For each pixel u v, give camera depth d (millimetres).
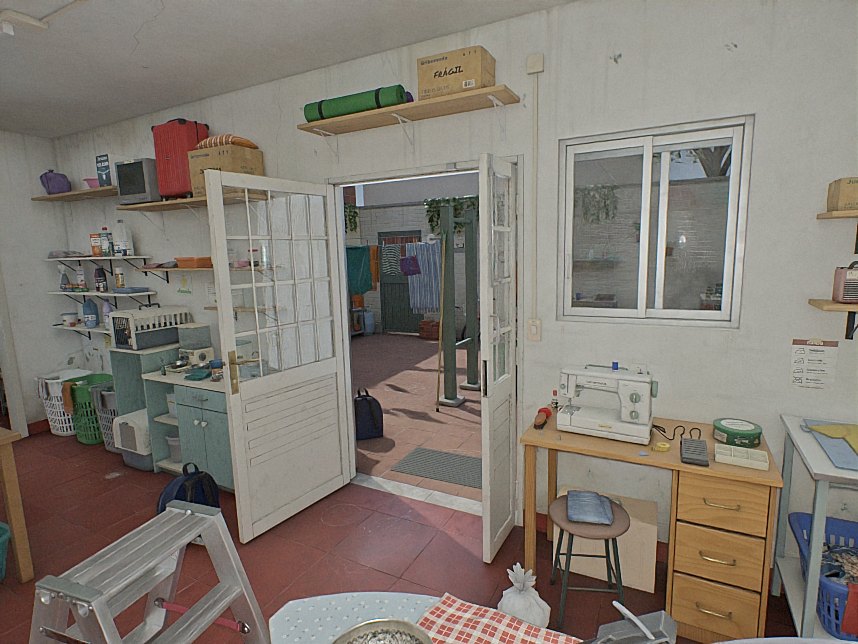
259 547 2577
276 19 2270
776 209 1945
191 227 3659
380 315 9185
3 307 4108
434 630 901
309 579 2313
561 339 2440
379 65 2698
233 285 2452
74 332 4611
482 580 2273
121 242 3857
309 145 3013
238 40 2481
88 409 3999
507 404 2518
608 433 2018
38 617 1221
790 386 2010
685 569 1853
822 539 1561
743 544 1744
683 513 1826
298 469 2891
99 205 4191
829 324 1919
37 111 3565
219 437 3053
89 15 2185
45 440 4198
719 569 1795
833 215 1688
